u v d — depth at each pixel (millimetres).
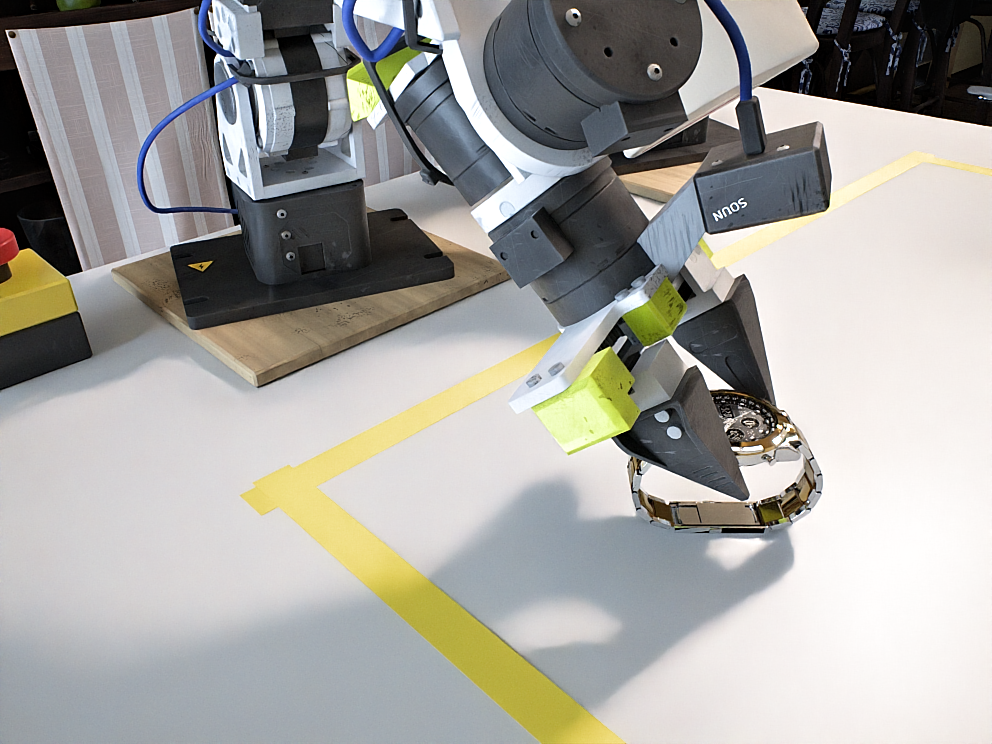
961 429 435
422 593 344
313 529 378
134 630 331
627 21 246
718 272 367
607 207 313
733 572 351
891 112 969
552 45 238
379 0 295
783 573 350
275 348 500
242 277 567
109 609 340
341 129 527
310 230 547
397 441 435
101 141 1519
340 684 307
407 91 306
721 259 624
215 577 354
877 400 459
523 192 307
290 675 311
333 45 502
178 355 517
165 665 316
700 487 399
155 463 423
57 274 494
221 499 398
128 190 1585
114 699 303
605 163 318
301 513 388
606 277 315
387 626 330
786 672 308
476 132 304
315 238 551
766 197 284
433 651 319
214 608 340
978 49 4773
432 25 269
